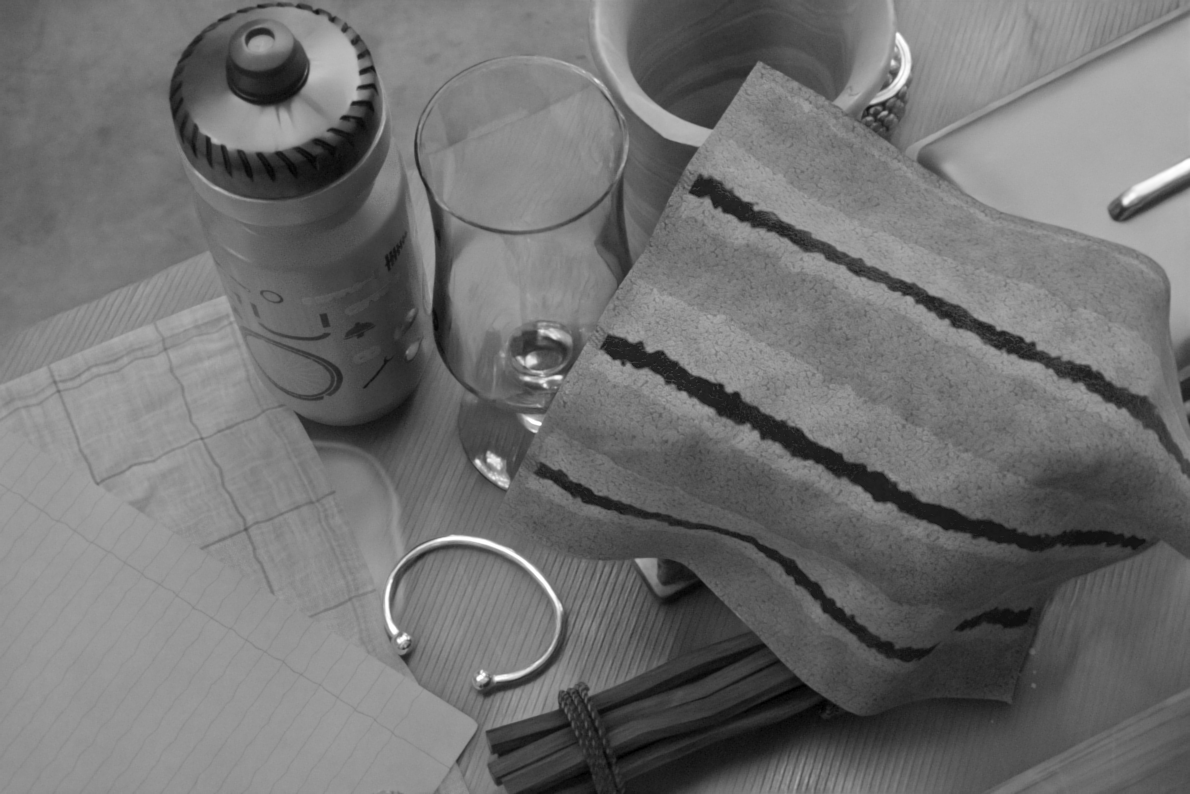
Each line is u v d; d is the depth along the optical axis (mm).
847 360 613
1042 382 606
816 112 652
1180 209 734
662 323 620
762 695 683
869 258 628
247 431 774
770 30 743
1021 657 712
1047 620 733
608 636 734
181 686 726
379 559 749
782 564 660
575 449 632
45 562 750
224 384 785
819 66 738
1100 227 731
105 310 803
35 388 786
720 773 709
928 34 857
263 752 714
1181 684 720
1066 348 612
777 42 747
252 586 744
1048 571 656
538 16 1838
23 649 734
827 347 615
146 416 779
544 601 741
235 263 663
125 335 796
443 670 729
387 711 720
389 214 666
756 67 657
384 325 709
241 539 753
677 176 693
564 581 744
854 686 671
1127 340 615
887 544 621
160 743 716
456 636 735
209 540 753
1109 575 740
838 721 717
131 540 753
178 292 806
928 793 704
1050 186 740
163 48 1831
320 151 612
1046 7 862
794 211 633
